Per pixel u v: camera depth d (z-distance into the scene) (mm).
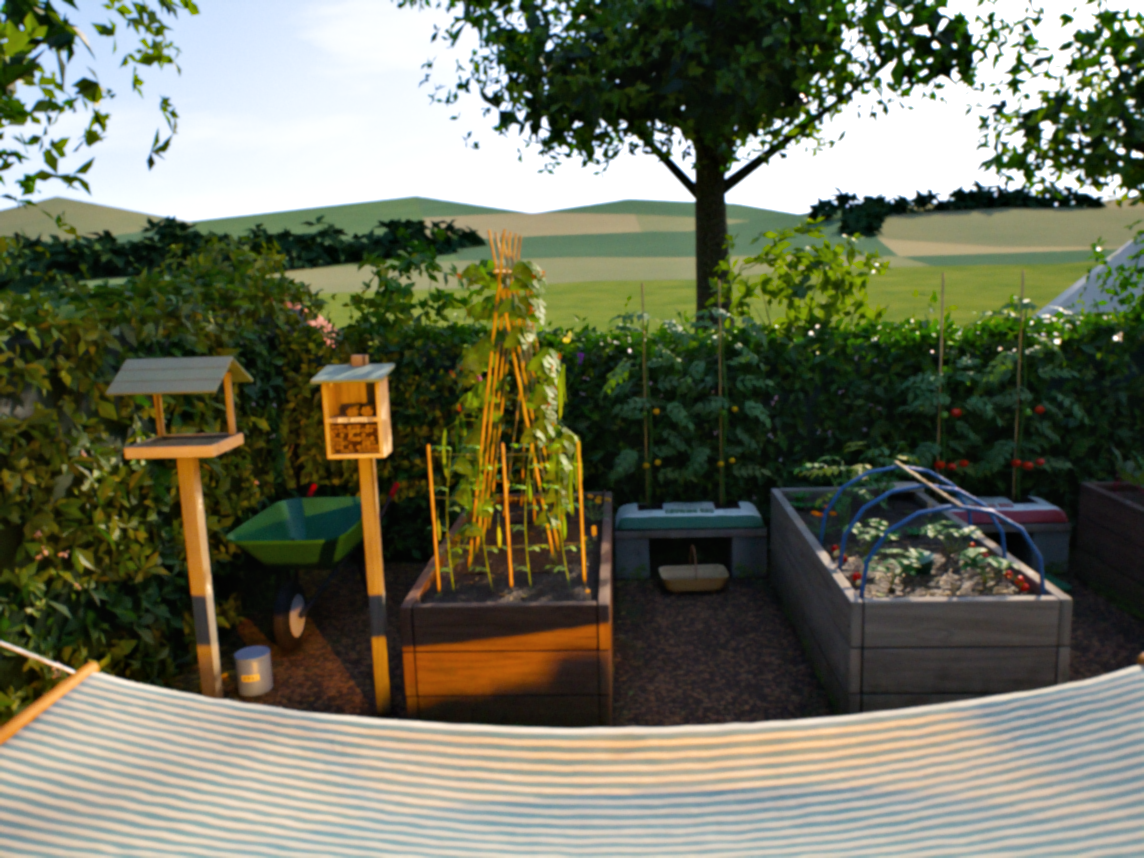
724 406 5166
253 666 3969
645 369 5261
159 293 4613
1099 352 5510
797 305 5607
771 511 5119
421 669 3505
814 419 5588
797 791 1843
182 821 1714
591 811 1837
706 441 5604
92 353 3651
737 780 1895
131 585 3911
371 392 3527
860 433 5539
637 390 5590
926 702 3412
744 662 4160
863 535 3885
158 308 4243
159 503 4055
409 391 5671
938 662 3383
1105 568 4787
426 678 3510
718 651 4290
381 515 5317
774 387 5517
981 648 3366
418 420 5697
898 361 5471
